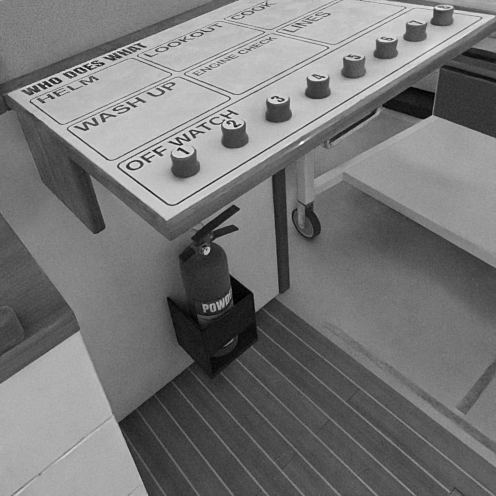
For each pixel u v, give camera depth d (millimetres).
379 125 2174
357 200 1780
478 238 1263
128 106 583
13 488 432
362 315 1373
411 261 1504
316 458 1086
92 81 666
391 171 1552
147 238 1051
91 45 791
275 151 453
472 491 987
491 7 803
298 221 1644
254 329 1202
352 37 649
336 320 1373
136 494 563
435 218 1348
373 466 1054
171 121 534
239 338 1222
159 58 697
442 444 1067
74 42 771
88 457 482
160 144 497
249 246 1297
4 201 812
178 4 864
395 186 1488
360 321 1358
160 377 1269
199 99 568
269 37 697
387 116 2225
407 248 1550
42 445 435
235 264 1288
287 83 566
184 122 528
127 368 1172
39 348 384
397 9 708
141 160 478
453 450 1054
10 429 404
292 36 686
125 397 1209
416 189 1461
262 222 1293
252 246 1306
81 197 661
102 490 518
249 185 437
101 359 1103
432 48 582
